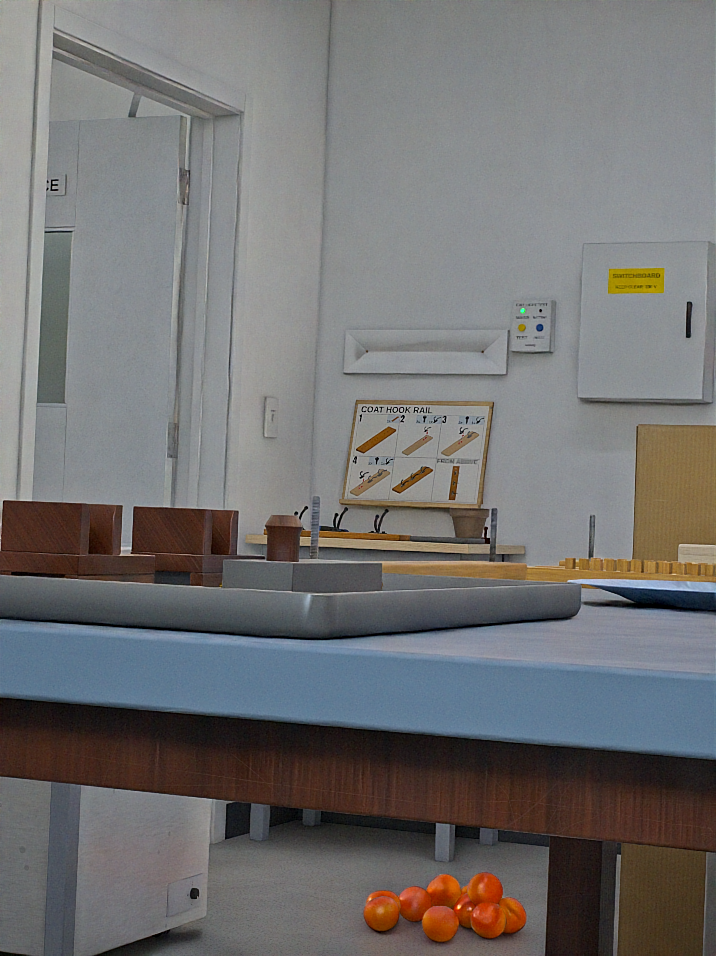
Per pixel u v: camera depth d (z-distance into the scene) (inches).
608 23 225.41
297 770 33.13
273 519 35.46
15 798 153.10
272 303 227.36
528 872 207.31
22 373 181.16
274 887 193.02
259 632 33.02
